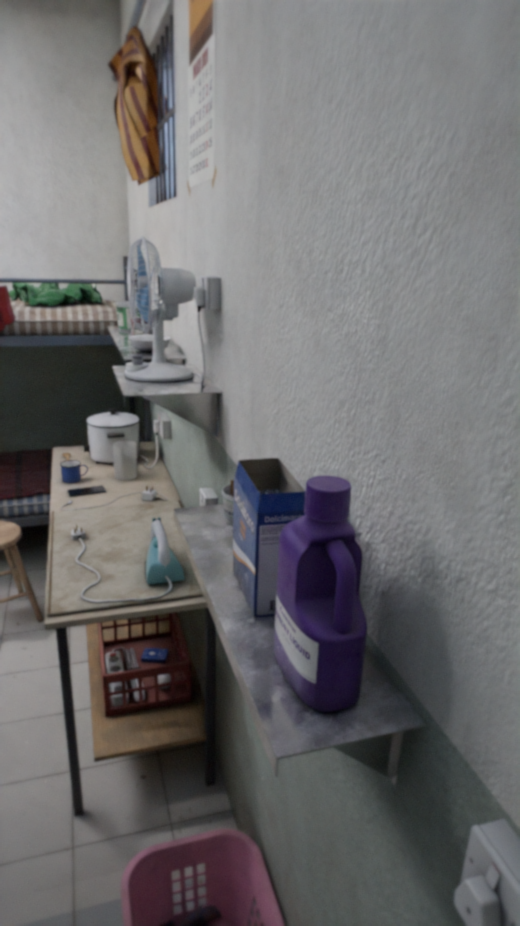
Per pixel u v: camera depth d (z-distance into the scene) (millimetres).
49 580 1860
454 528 678
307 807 1244
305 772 1240
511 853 592
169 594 1808
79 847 1858
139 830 1918
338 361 941
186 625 2661
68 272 3743
